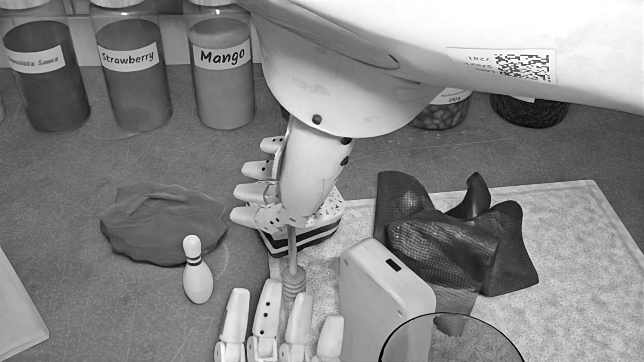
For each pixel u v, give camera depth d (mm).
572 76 152
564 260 638
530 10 141
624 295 607
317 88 293
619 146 774
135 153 762
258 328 407
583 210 689
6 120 809
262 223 432
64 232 669
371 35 162
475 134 791
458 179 731
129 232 628
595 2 136
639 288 613
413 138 785
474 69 164
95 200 704
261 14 209
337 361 424
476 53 153
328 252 645
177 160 753
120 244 631
